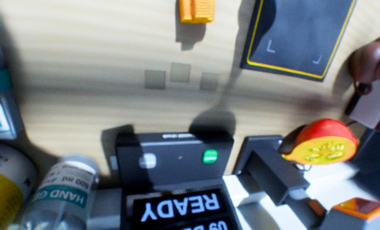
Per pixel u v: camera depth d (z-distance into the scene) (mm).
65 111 195
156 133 244
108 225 252
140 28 170
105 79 189
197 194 269
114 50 175
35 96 174
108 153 248
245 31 202
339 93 322
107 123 221
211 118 266
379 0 221
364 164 573
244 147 313
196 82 224
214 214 250
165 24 175
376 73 240
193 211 247
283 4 192
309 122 345
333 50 253
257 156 303
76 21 149
